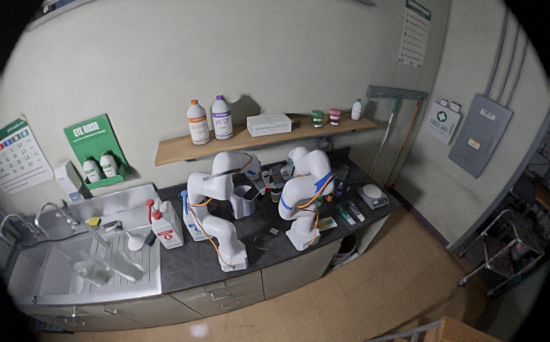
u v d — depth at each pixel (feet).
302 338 3.847
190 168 3.664
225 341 3.722
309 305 4.603
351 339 3.703
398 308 4.199
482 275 4.263
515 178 2.869
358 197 3.983
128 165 3.037
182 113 2.949
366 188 3.974
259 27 2.511
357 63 3.540
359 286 4.960
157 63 2.279
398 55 3.720
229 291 3.140
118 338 3.129
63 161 2.304
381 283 4.948
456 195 5.068
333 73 3.522
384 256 5.720
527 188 3.361
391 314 4.094
